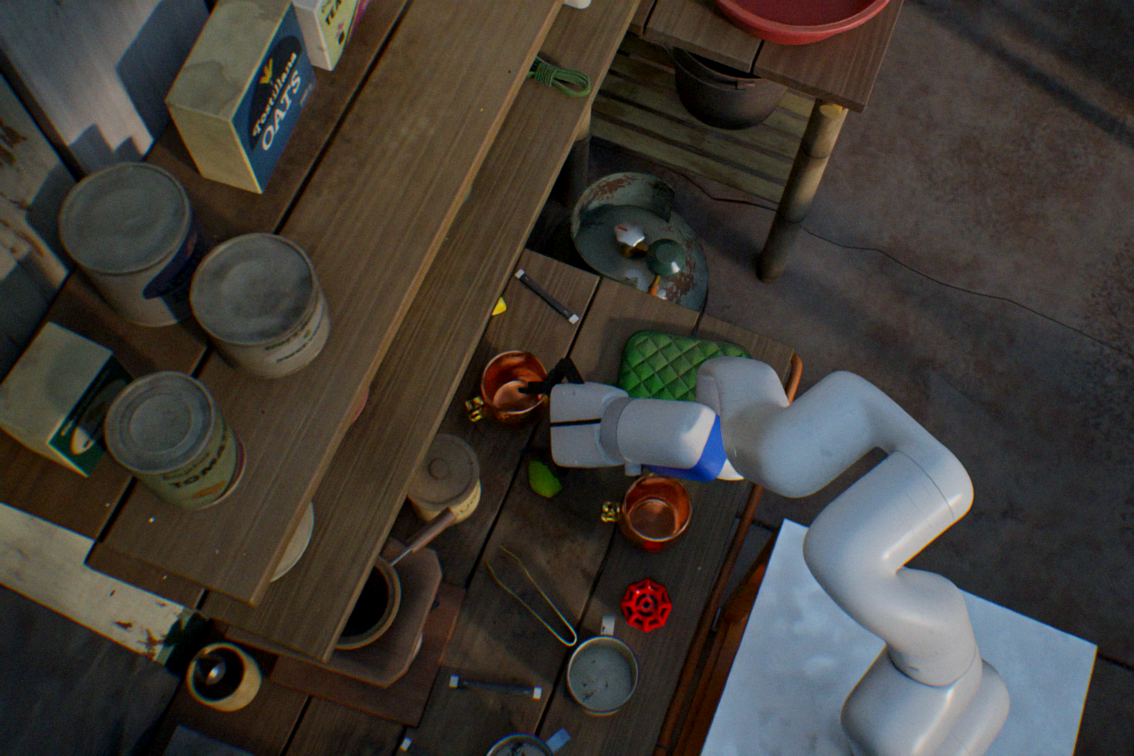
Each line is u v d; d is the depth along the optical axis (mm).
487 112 1123
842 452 1317
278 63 1020
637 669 1617
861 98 2107
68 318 1008
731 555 1837
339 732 1627
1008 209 2958
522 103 1505
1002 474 2686
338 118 1107
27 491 950
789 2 2169
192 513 954
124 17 972
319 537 1273
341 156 1091
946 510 1251
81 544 1226
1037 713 1691
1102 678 2529
